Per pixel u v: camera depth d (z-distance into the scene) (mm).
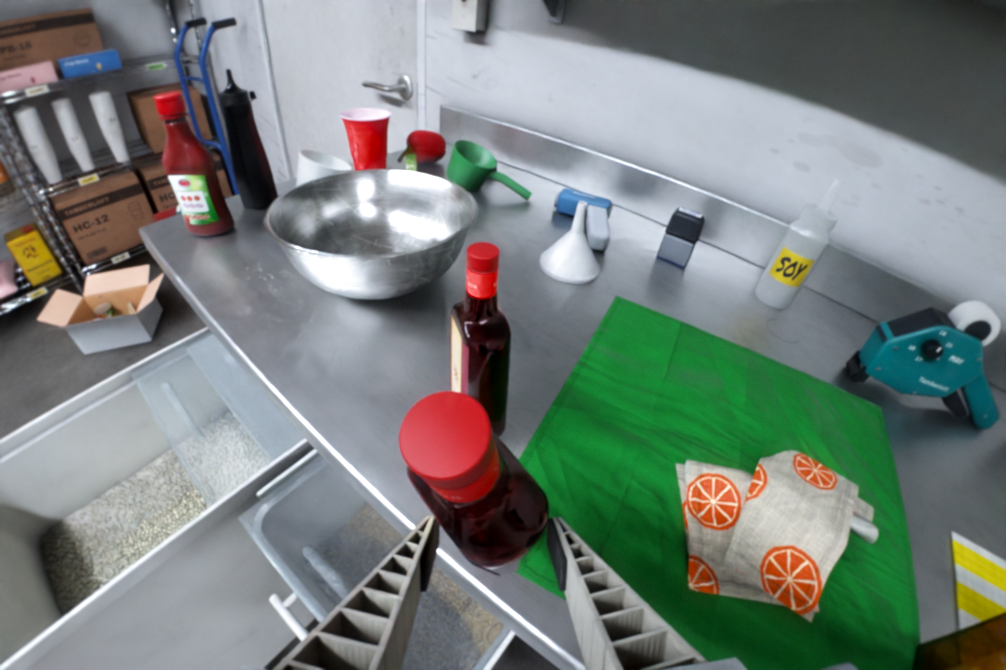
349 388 358
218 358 601
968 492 345
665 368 435
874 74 455
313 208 482
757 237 648
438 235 540
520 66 768
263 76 1349
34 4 1088
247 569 521
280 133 1472
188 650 473
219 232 520
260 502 489
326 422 327
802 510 285
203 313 406
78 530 505
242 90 497
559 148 786
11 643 282
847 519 282
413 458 79
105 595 320
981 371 378
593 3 626
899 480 352
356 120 644
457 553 264
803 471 318
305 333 403
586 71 699
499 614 249
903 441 394
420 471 77
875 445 384
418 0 813
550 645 228
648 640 77
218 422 702
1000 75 362
